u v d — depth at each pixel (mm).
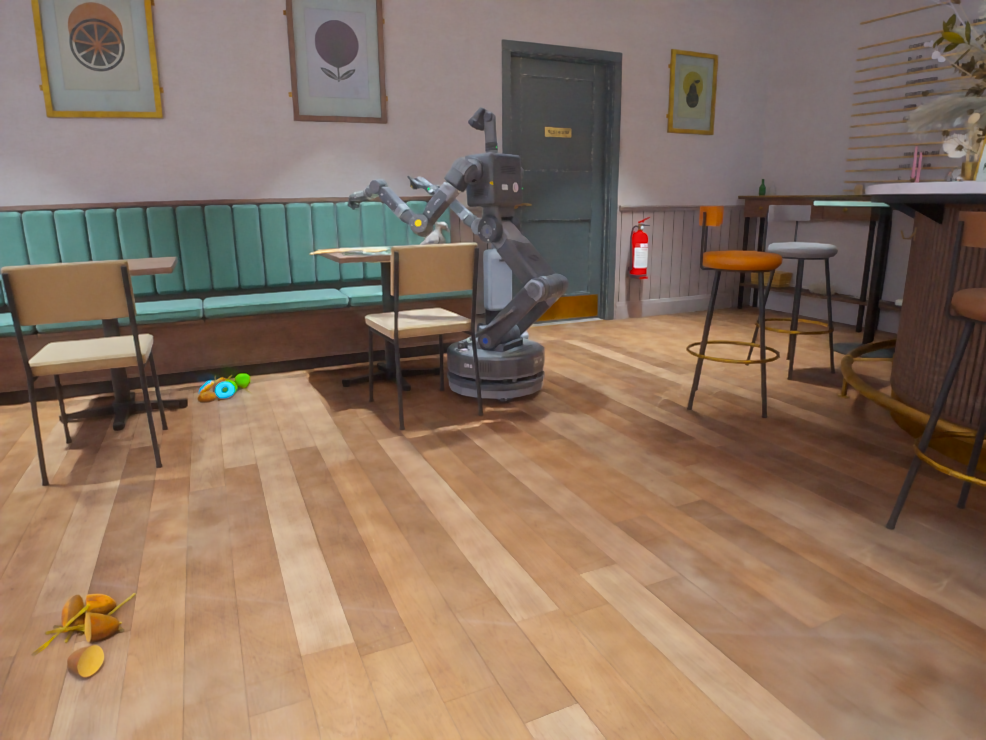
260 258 3889
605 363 3916
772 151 5551
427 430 2799
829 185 5074
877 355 3971
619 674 1329
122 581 1670
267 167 3959
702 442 2615
